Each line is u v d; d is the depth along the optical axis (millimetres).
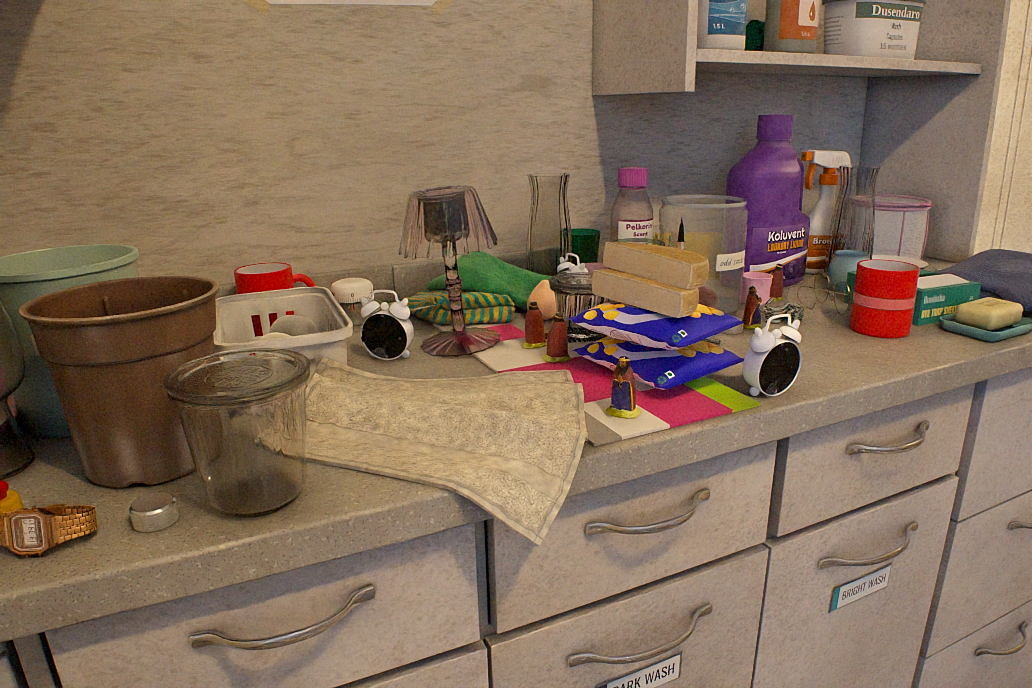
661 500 742
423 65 1126
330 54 1062
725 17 1055
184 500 590
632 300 791
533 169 1258
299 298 981
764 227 1182
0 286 646
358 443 679
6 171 925
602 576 736
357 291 1053
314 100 1071
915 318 1020
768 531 864
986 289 1130
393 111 1126
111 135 968
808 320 1053
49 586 481
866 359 887
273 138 1061
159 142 997
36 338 567
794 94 1462
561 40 1212
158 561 510
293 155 1081
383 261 1189
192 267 1063
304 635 564
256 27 1008
